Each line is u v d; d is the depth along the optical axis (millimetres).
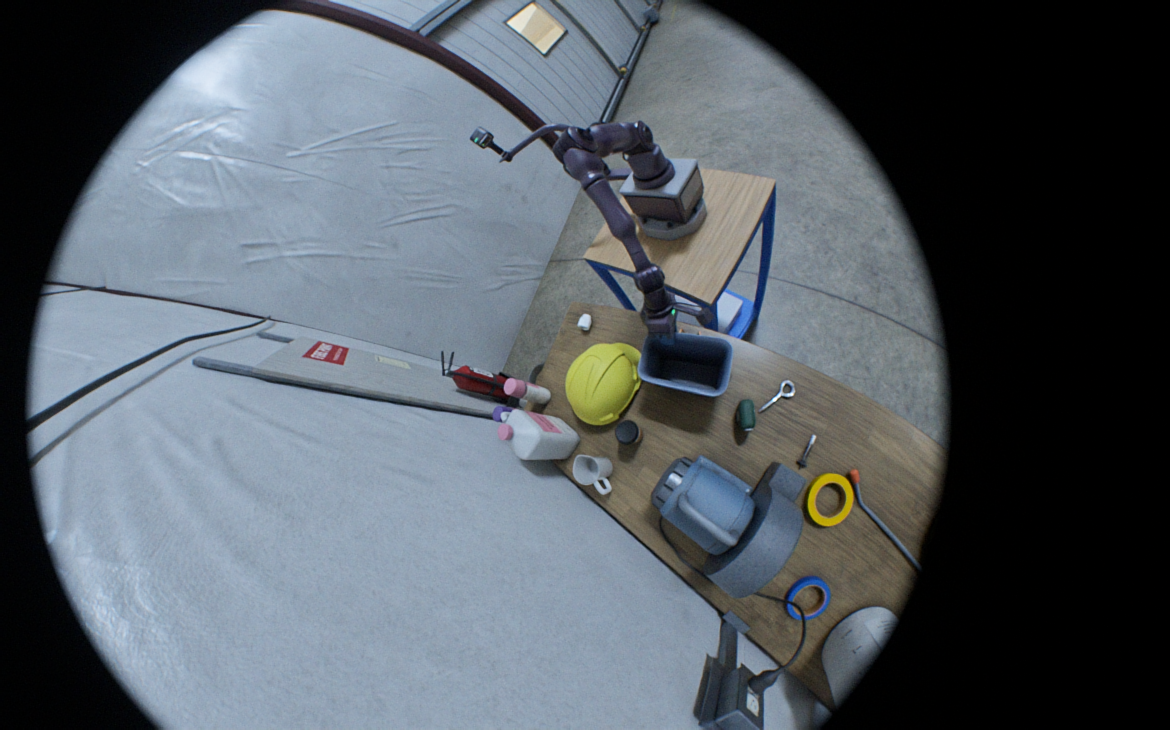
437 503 440
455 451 676
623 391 536
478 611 250
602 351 546
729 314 728
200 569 104
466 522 421
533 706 129
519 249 2001
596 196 264
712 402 408
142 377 200
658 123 941
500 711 120
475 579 303
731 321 733
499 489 575
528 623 248
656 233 484
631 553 472
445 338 2095
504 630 230
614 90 1044
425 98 823
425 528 366
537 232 1987
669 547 422
